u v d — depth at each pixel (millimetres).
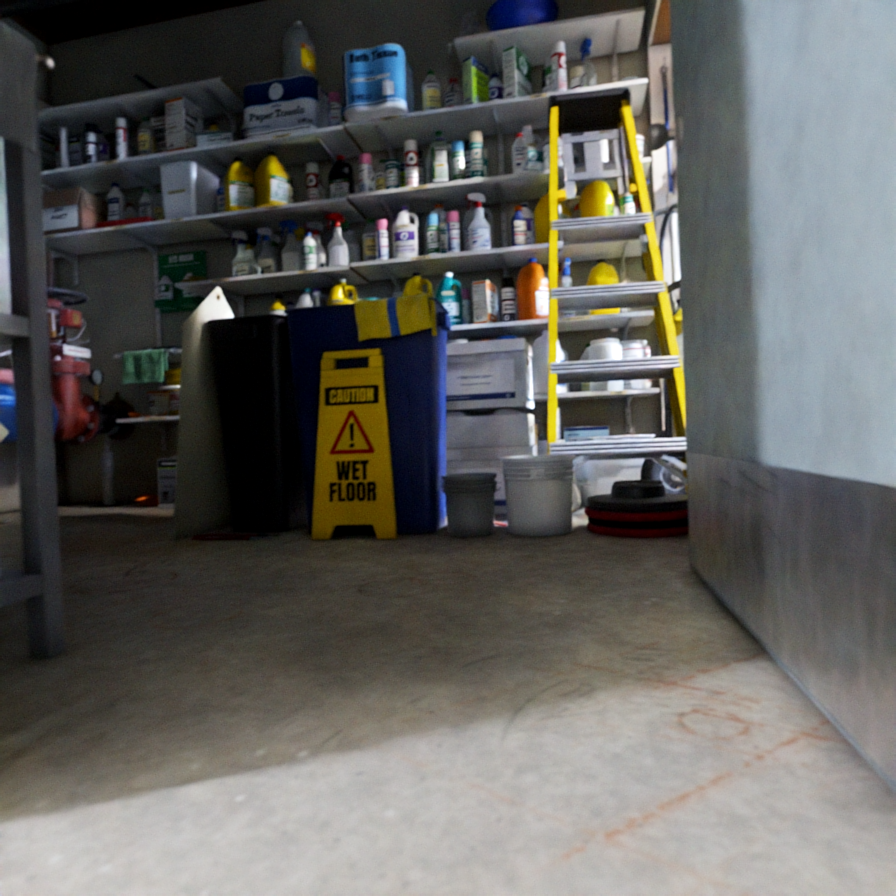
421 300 1944
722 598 1053
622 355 2854
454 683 784
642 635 937
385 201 3023
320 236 3315
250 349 2149
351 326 2017
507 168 3108
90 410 3225
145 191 3243
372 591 1278
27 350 927
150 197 3253
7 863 468
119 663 904
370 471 1956
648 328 2993
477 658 869
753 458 847
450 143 3162
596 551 1605
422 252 3206
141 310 3542
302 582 1385
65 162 3306
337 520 1963
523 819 500
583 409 3063
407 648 922
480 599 1182
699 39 1059
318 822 507
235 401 2174
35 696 791
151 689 802
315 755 617
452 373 2477
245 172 3392
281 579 1424
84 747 650
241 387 2166
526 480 1870
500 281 3129
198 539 2064
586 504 2555
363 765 594
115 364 3585
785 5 661
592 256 2957
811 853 445
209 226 3230
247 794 552
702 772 557
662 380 2911
